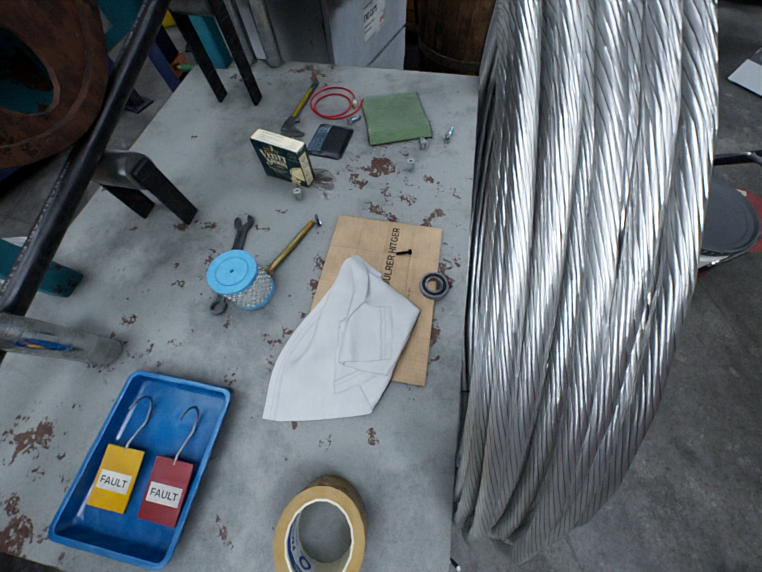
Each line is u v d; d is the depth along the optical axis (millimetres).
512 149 164
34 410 421
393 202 567
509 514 268
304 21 824
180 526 338
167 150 650
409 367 427
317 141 641
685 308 155
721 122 1576
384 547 343
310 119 682
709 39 145
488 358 203
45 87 408
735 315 1115
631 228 147
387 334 435
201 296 492
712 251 788
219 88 704
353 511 320
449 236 530
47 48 351
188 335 463
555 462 193
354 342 424
